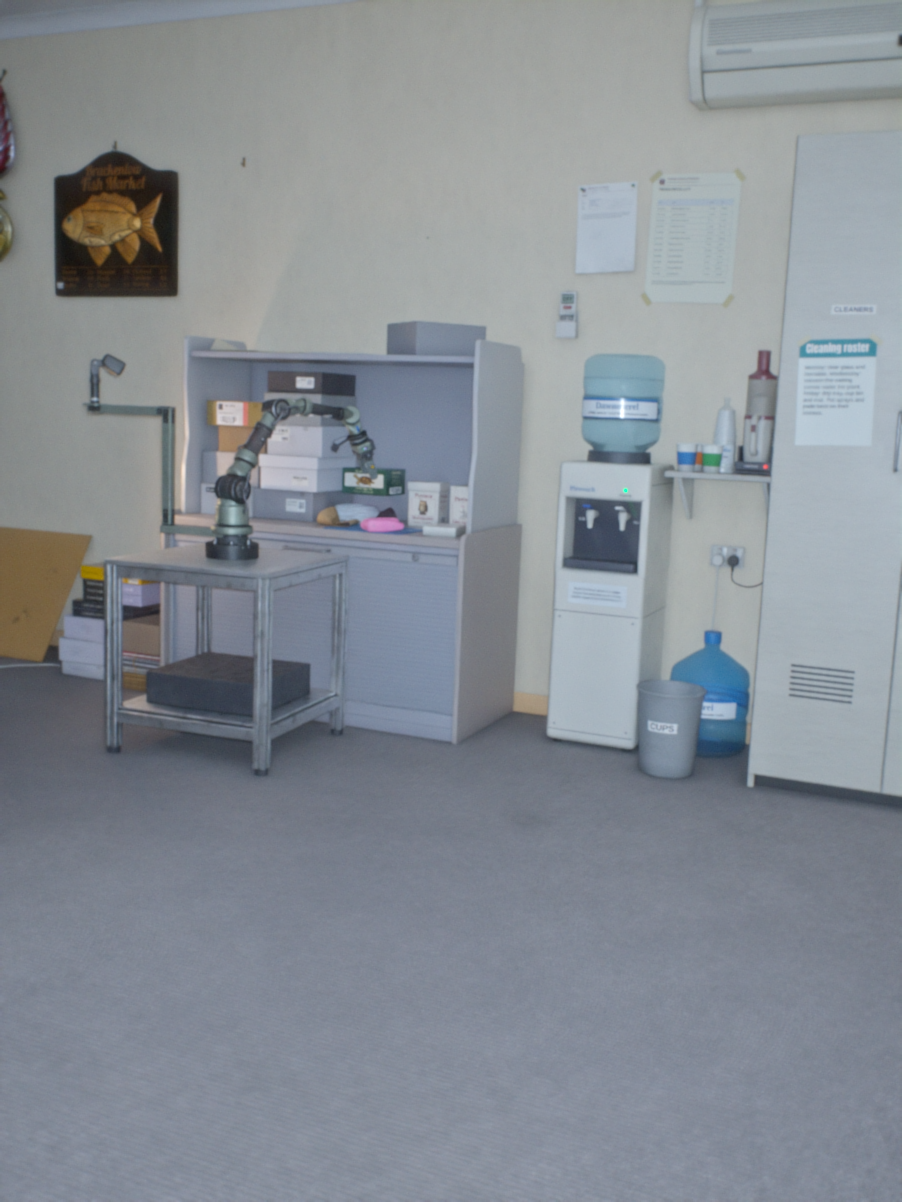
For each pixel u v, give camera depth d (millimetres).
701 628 4235
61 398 5226
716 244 4055
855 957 2543
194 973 2353
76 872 2830
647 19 4055
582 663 4040
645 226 4142
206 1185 1718
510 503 4353
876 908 2807
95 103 4971
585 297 4256
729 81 3831
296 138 4627
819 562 3526
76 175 5021
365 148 4519
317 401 4316
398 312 4547
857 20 3621
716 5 3963
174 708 3773
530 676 4515
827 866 3063
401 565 4091
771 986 2396
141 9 4798
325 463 4394
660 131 4083
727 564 4162
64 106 5034
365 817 3291
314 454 4357
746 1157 1834
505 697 4444
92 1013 2185
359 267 4588
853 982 2427
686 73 4027
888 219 3341
